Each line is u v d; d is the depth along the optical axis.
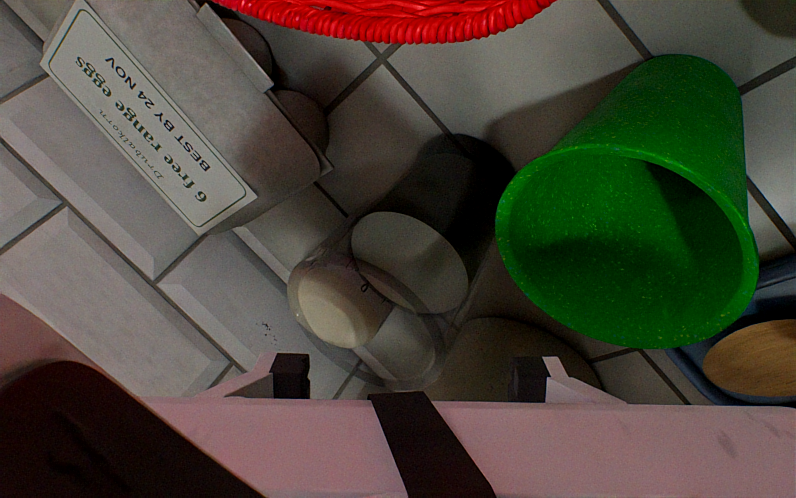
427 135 0.374
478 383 0.394
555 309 0.259
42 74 0.469
